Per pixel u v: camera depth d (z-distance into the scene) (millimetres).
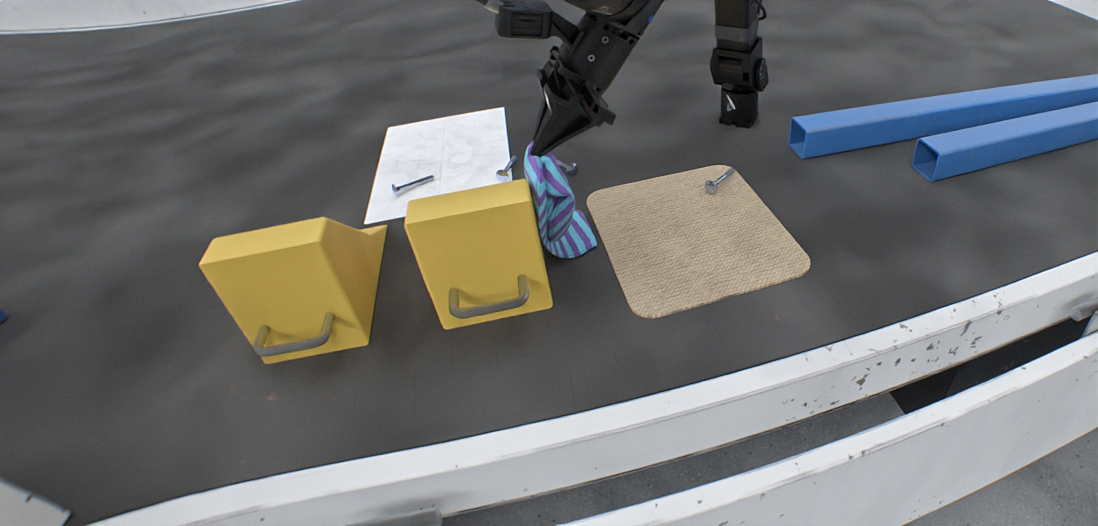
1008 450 664
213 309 587
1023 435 654
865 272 649
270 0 1798
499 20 476
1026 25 1456
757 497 490
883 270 651
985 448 626
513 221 533
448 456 455
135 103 1104
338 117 1002
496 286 568
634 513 470
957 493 682
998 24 1448
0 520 357
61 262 654
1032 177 813
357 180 818
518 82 1105
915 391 1013
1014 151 835
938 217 733
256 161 873
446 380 523
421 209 516
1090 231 702
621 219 729
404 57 1253
